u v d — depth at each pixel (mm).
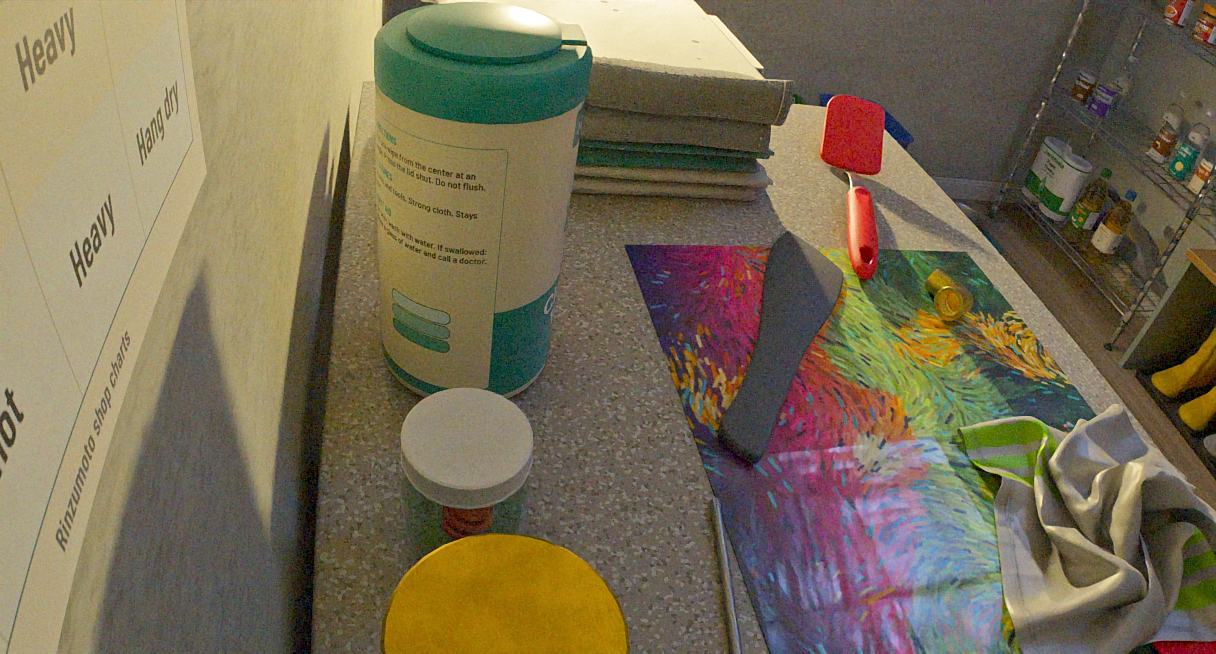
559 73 323
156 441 166
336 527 360
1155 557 394
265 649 269
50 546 103
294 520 367
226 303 242
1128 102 2419
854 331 542
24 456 97
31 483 99
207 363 216
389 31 334
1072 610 351
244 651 235
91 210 125
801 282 567
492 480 309
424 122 321
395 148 339
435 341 398
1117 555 385
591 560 369
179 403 186
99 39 123
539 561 224
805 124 817
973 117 2581
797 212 663
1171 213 2266
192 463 195
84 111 119
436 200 344
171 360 181
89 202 124
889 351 530
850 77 2389
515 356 419
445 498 309
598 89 568
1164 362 2171
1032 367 541
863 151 749
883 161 779
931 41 2346
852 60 2348
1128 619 345
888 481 434
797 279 570
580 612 213
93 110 123
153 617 152
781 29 2237
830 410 475
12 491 92
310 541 418
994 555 399
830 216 667
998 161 2739
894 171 765
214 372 224
